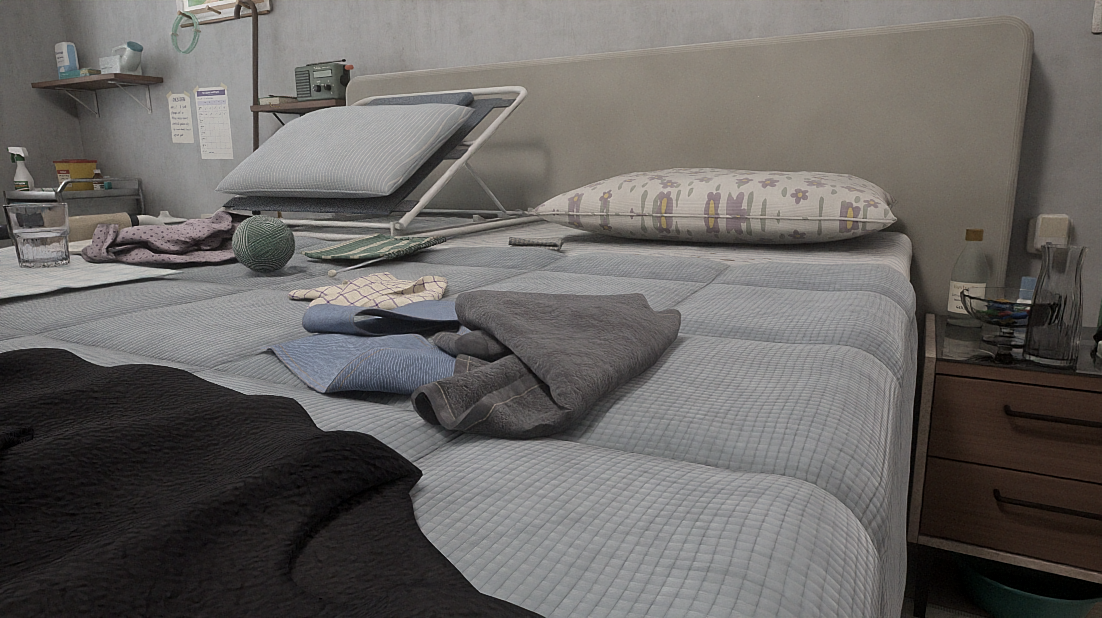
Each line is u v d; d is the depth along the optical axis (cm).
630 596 24.5
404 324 63.6
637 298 57.9
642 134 184.5
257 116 273.9
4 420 38.3
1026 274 165.4
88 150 341.3
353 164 142.3
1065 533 120.5
